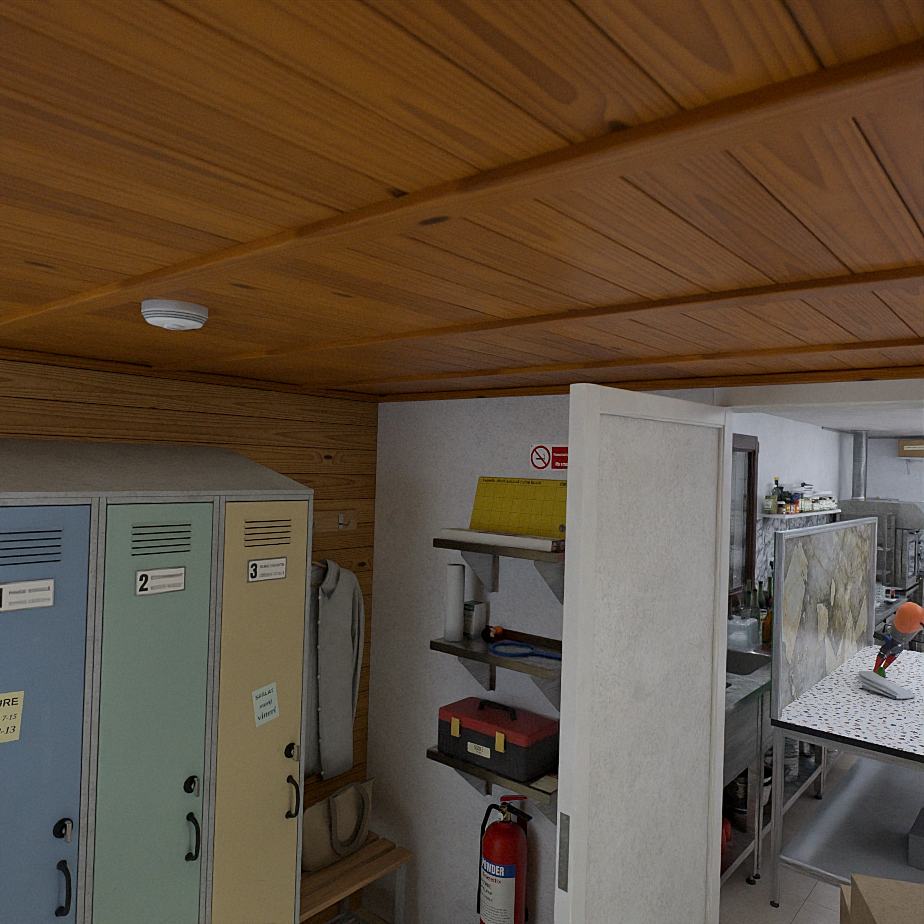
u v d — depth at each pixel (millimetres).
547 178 641
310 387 2576
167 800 1760
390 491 2865
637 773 1706
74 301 1241
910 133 566
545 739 2251
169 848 1766
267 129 593
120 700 1668
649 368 1915
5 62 504
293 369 2174
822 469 6808
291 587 2029
